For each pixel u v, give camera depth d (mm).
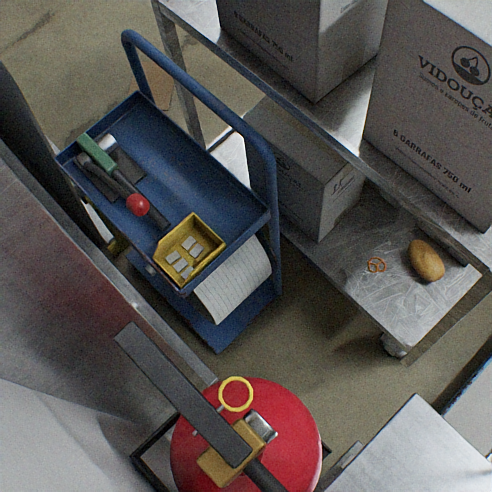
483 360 1503
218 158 1508
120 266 1673
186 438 533
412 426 834
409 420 838
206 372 1490
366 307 1315
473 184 724
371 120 803
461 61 581
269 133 1164
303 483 521
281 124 1170
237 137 1528
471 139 661
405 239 1391
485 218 757
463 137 670
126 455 611
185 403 439
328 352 1542
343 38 789
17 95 1067
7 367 434
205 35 928
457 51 575
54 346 470
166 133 1164
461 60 579
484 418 1367
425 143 743
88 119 1875
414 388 1490
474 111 621
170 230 1083
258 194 1461
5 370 435
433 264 1303
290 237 1391
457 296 1330
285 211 1398
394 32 629
